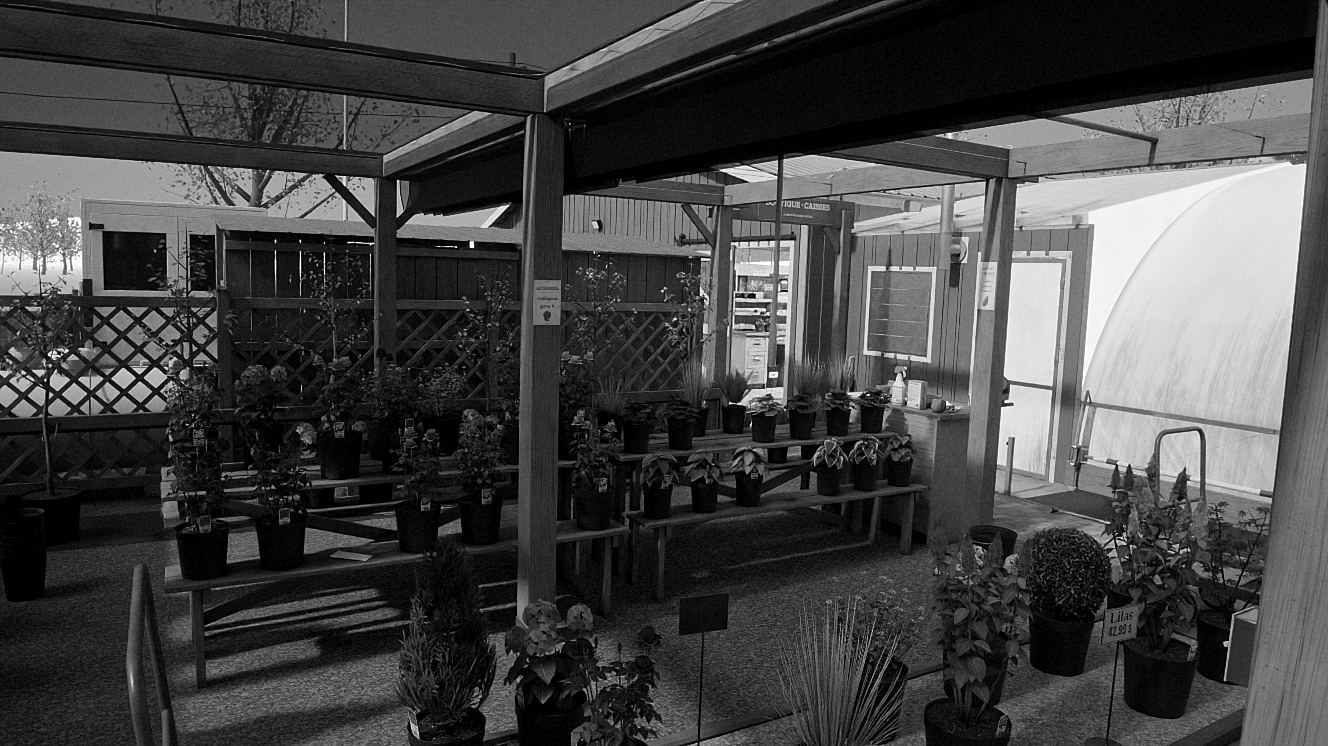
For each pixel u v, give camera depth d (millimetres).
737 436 5420
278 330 6330
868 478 5311
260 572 3543
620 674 2186
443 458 4491
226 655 3743
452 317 6981
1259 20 1407
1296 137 3862
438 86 3466
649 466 4561
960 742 2691
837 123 2338
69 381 5678
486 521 4007
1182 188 8081
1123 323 7514
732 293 10798
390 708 3351
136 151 5546
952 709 2898
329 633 4028
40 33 2773
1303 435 1218
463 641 2215
